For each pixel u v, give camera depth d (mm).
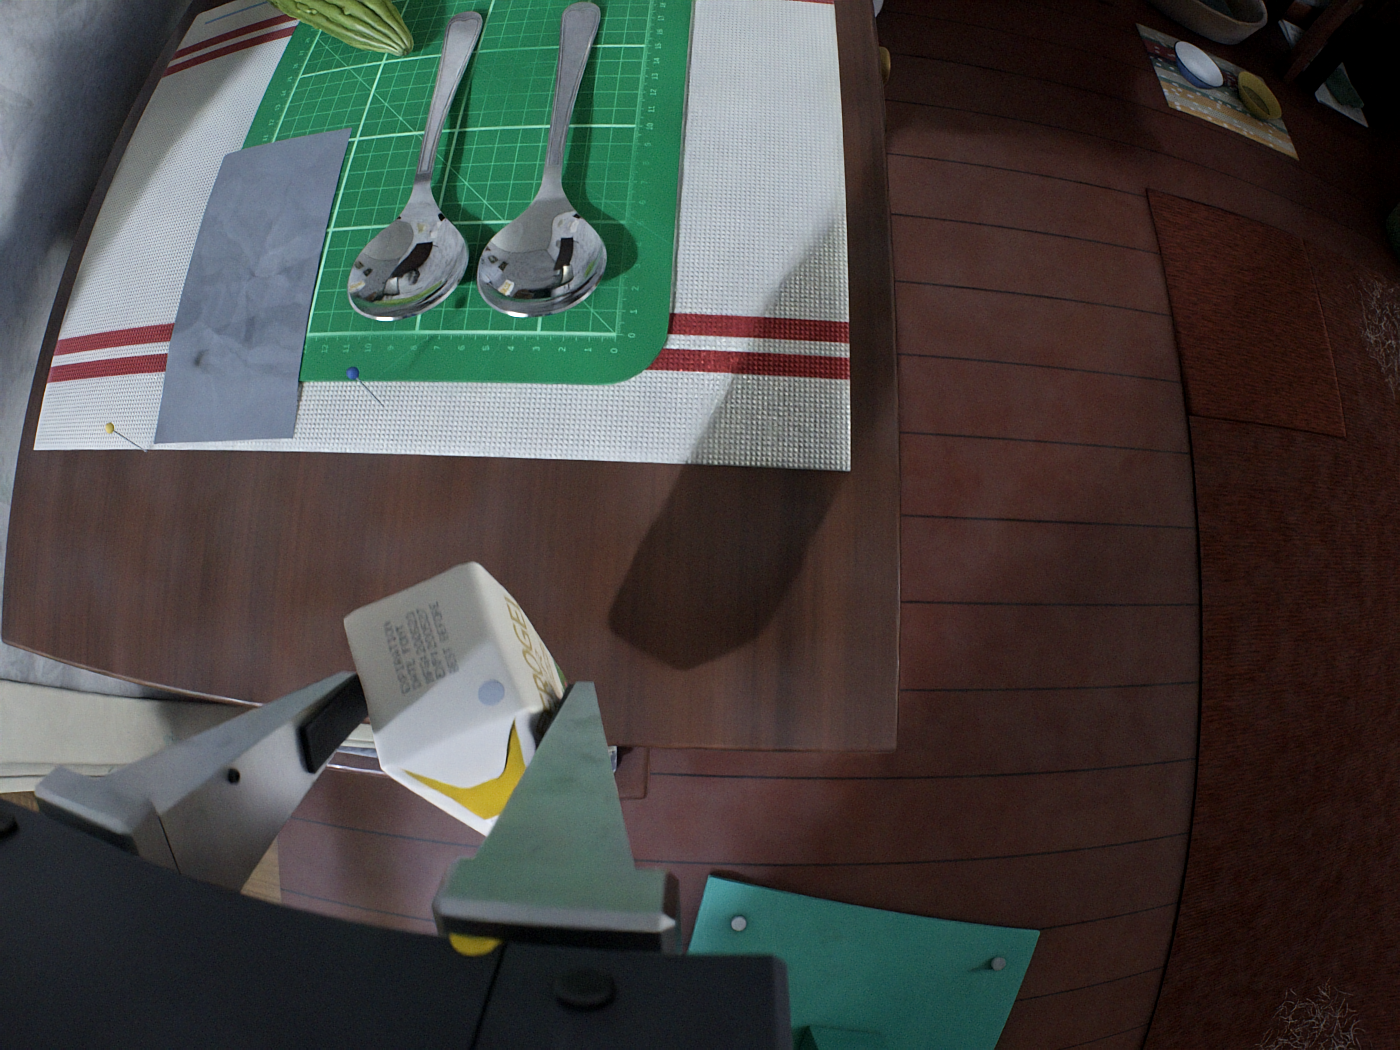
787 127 354
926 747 1041
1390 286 1230
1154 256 1198
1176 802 1028
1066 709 1054
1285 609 1083
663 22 364
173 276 335
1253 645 1071
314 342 326
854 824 1020
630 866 106
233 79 361
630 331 330
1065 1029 955
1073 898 1000
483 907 90
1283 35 1389
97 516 311
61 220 434
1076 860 1012
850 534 318
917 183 1205
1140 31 1313
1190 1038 933
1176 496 1118
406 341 327
